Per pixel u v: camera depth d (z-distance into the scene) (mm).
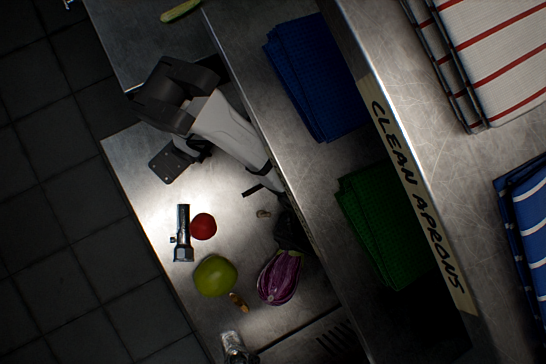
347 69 509
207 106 524
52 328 1659
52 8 1704
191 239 937
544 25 217
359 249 538
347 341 810
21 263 1641
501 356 237
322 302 1002
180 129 506
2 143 1640
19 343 1623
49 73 1696
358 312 535
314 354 822
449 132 233
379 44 225
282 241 795
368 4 225
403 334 549
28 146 1666
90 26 1742
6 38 1655
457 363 555
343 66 508
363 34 223
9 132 1649
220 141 549
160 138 930
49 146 1687
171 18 854
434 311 561
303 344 890
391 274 509
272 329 972
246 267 964
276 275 876
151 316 1759
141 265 1759
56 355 1657
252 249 968
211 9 505
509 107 204
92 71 1739
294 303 986
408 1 217
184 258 888
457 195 233
